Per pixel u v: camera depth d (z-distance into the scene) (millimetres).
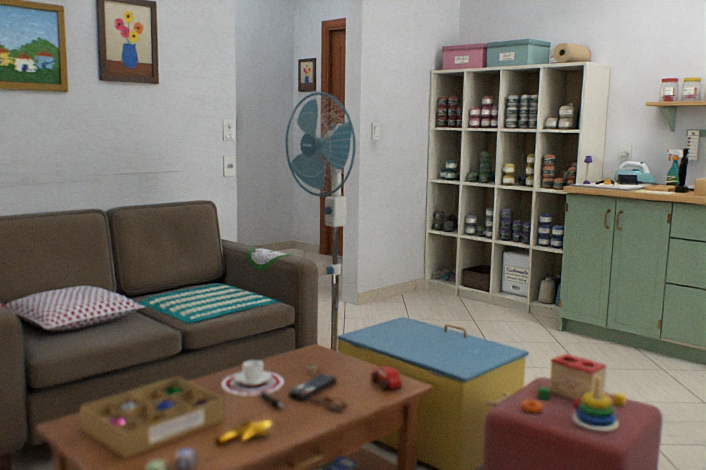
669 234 3592
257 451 1652
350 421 1839
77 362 2365
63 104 3084
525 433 1931
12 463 2439
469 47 4672
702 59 3894
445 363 2399
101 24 3140
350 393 2018
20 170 2987
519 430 1943
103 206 3278
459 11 5053
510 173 4549
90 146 3196
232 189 3800
